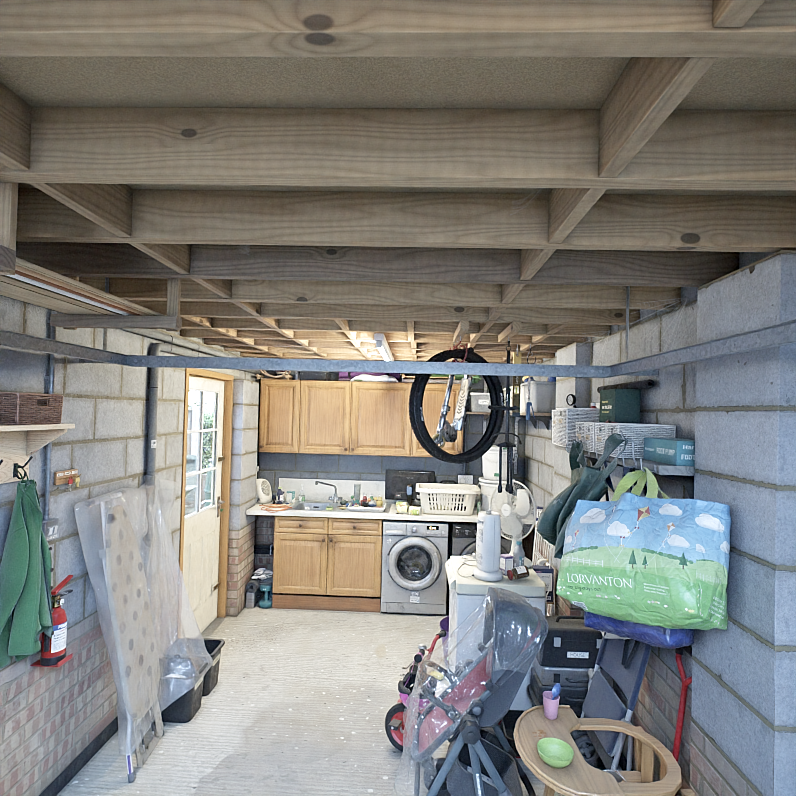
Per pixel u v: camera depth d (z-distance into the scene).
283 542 4.593
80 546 2.469
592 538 1.767
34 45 0.696
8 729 2.053
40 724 2.231
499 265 1.842
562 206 1.300
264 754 2.659
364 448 4.861
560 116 1.044
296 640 3.987
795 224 1.415
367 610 4.569
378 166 1.055
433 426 4.839
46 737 2.270
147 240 1.500
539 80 0.958
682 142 1.034
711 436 1.726
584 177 1.040
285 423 4.890
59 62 0.943
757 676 1.470
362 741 2.785
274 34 0.664
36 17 0.671
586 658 2.647
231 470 4.434
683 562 1.528
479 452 2.889
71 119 1.081
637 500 1.749
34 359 2.141
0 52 0.711
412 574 4.628
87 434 2.500
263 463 5.211
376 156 1.056
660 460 1.973
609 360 2.932
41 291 1.530
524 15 0.648
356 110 1.059
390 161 1.055
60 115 1.082
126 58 0.928
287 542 4.592
